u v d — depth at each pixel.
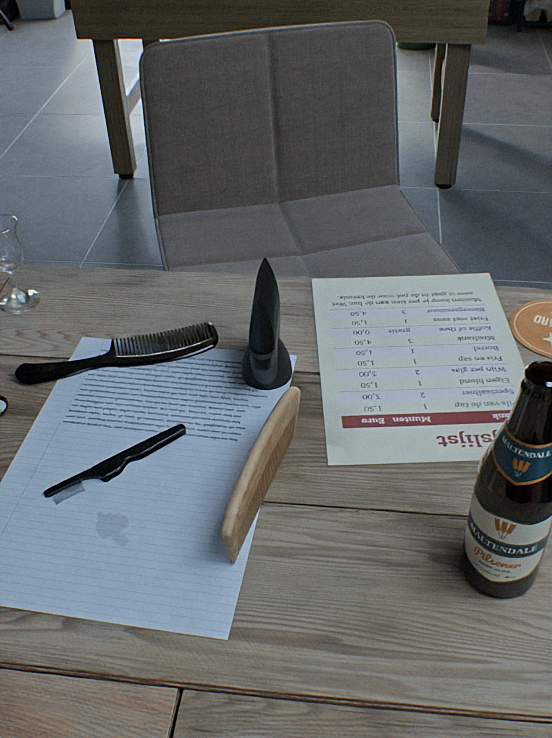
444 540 0.673
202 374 0.841
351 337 0.880
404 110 3.636
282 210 1.578
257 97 1.473
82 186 3.175
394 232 1.478
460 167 3.204
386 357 0.853
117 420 0.792
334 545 0.673
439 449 0.752
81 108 3.764
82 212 3.019
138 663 0.596
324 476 0.732
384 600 0.632
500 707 0.562
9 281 0.985
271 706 0.568
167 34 2.776
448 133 2.926
